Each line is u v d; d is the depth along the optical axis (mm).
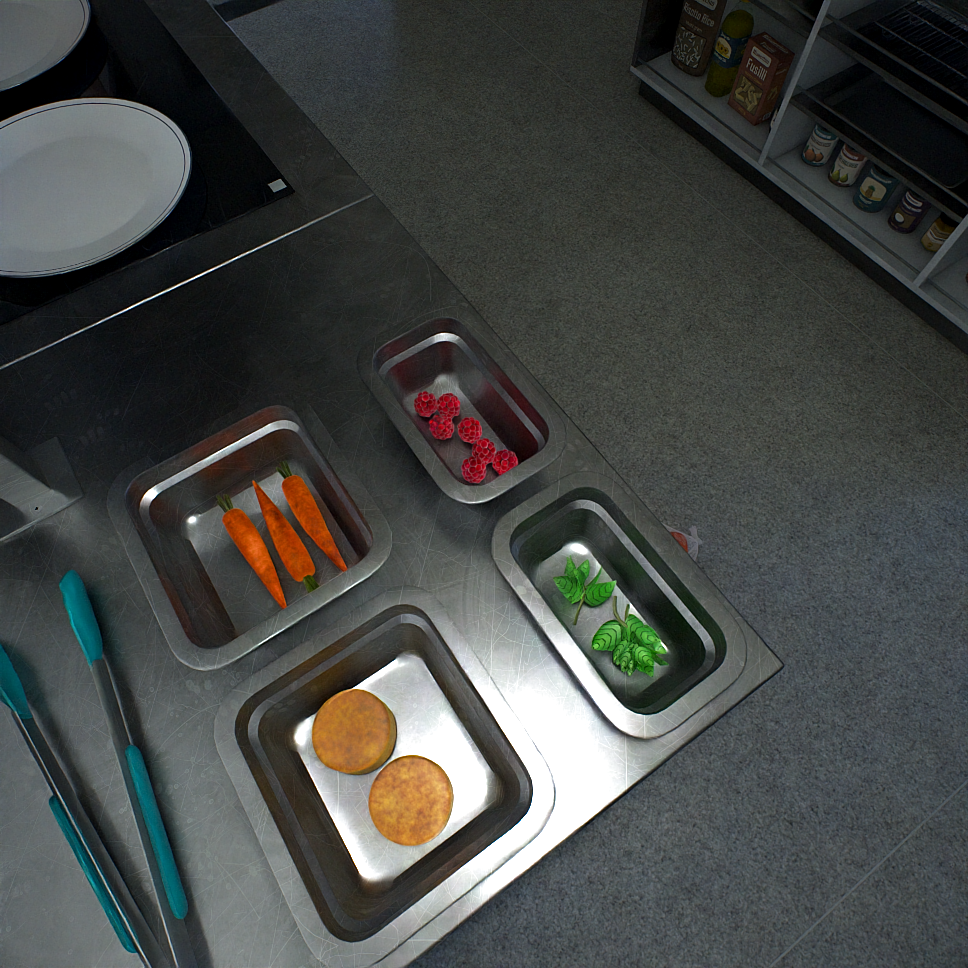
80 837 417
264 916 416
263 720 432
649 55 2120
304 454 539
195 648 427
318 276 653
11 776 455
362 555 515
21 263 644
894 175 1603
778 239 1908
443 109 2192
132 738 464
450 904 362
